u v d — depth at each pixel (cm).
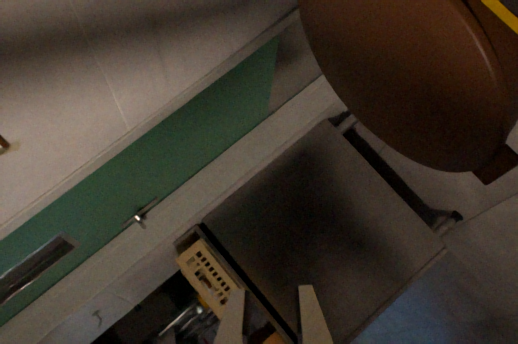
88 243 193.4
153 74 106.8
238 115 198.0
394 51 77.6
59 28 78.3
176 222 211.4
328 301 222.0
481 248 242.8
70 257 191.9
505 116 73.5
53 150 103.2
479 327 300.7
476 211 226.3
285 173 236.5
